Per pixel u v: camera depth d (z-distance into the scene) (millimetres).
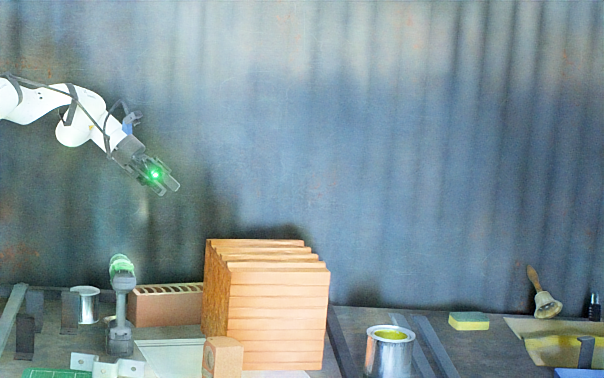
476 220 3536
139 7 3421
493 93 3433
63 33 3464
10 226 3622
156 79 3482
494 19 3385
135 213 3582
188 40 3446
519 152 3466
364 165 3511
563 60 3393
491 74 3423
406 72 3440
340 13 3392
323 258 3582
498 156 3475
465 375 3038
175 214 3584
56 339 3192
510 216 3518
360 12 3397
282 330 3005
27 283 3661
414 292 3604
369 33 3405
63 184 3584
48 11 3445
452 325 3393
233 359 2896
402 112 3471
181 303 3316
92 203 3591
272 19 3420
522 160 3470
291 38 3431
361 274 3600
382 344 2869
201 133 3518
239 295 2967
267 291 2973
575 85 3411
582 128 3440
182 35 3451
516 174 3484
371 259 3576
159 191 3047
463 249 3557
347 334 3308
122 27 3453
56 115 3521
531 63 3394
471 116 3445
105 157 3538
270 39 3436
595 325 3442
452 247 3554
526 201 3515
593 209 3493
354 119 3475
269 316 2991
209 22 3437
